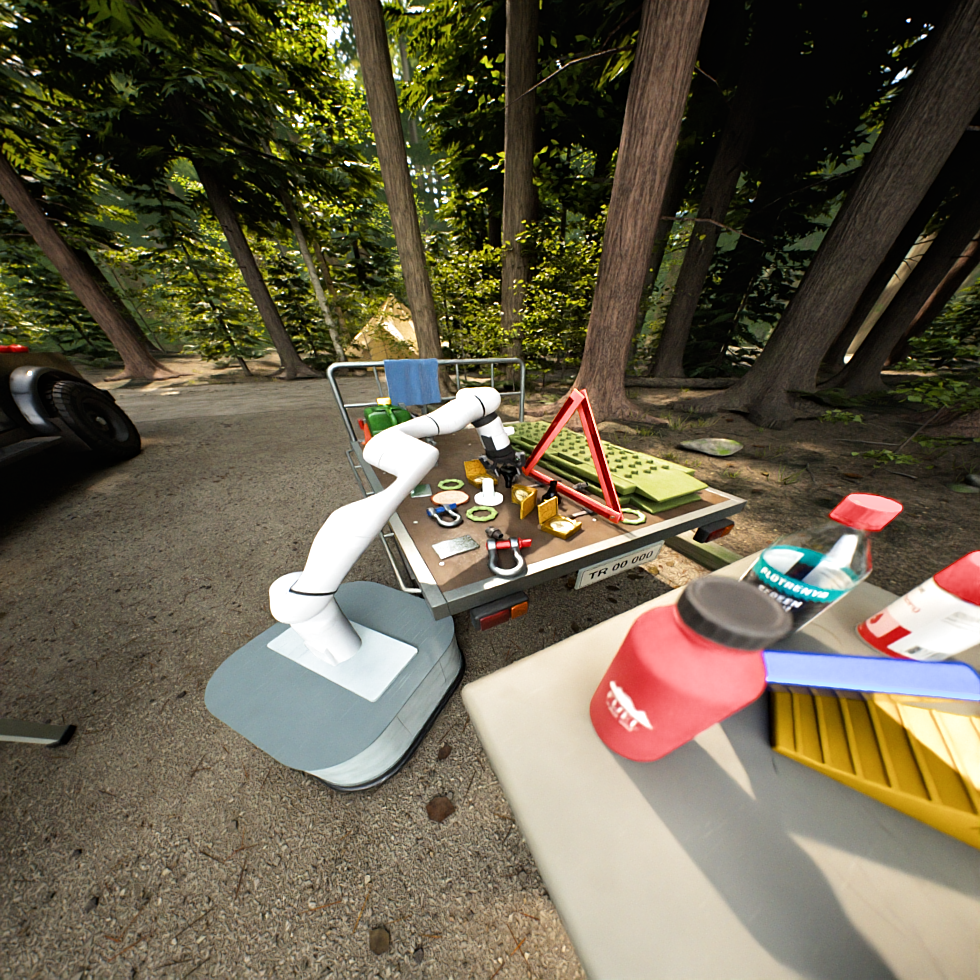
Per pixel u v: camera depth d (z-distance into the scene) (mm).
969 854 220
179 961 527
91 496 2119
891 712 274
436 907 577
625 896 203
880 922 194
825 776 259
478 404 689
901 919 195
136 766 770
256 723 630
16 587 1333
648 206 2718
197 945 541
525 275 5359
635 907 199
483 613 612
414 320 5397
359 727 623
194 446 3129
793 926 193
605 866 215
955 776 226
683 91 2337
